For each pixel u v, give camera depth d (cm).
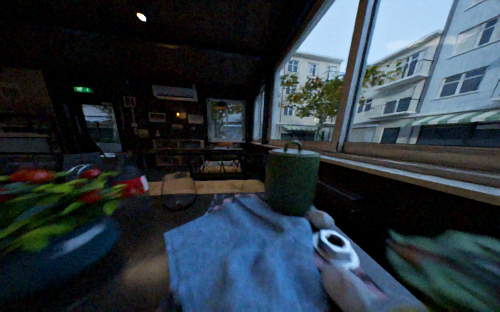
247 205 31.7
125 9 117.7
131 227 25.6
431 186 31.9
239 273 15.6
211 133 324.8
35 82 236.0
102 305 13.8
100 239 16.8
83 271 15.4
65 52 181.3
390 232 42.5
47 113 249.9
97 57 191.4
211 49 159.3
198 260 18.7
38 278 12.7
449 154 36.7
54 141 253.6
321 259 19.6
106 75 248.6
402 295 15.3
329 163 68.3
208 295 14.2
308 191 28.2
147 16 123.1
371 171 45.3
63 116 255.7
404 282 7.8
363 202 43.5
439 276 5.8
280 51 136.2
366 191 49.9
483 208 26.9
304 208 29.4
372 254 47.9
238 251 18.8
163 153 110.7
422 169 39.0
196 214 30.4
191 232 24.2
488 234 26.4
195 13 120.1
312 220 26.7
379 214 45.6
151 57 188.7
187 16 123.4
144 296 14.7
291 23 108.9
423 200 35.2
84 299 14.3
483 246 6.9
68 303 13.9
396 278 41.1
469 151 33.5
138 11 109.5
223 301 12.3
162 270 17.5
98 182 17.4
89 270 16.5
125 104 269.4
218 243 21.7
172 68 218.0
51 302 14.0
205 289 14.4
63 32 145.7
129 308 13.6
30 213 10.8
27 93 237.5
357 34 59.0
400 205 40.0
